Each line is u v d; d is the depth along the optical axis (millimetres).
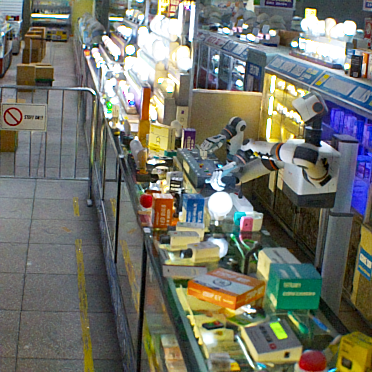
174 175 3562
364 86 4784
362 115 4562
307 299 2252
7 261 5034
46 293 4568
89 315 4313
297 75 5956
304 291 2244
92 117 6430
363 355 1771
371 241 4326
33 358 3733
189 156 3923
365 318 4349
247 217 2994
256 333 1994
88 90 6363
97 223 6030
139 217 3082
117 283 3999
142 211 3140
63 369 3653
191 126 6833
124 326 3555
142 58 6210
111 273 4410
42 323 4148
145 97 4671
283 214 6194
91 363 3742
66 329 4103
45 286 4674
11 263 5005
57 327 4117
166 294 2300
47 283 4725
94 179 6600
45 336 3993
